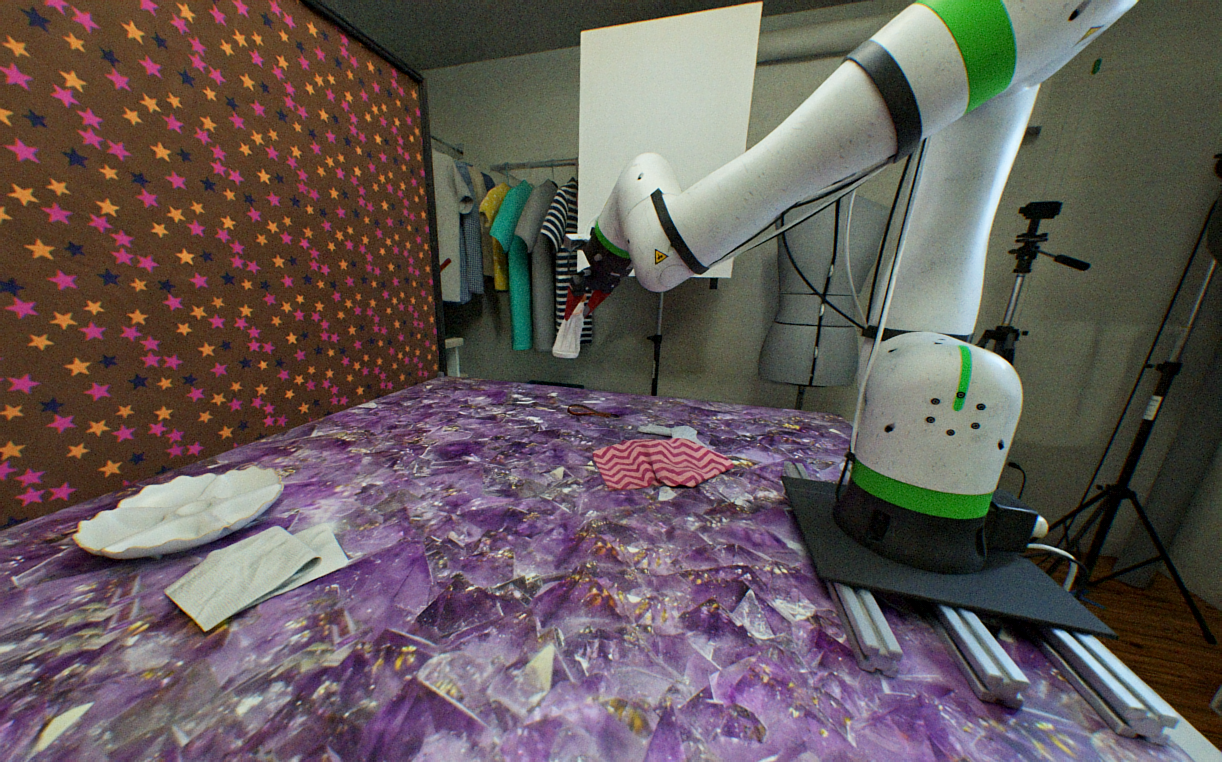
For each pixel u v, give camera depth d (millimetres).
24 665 365
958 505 438
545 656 382
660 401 1205
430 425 976
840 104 420
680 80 1137
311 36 897
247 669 365
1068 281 1563
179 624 410
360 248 1077
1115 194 1466
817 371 1440
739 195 488
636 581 480
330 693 345
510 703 339
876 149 432
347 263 1043
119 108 622
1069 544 1420
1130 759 307
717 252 537
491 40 1831
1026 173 1523
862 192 1685
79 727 316
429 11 1639
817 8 1581
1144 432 1334
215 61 733
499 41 1837
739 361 1998
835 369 1428
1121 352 1568
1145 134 1408
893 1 1514
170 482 623
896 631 417
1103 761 305
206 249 747
